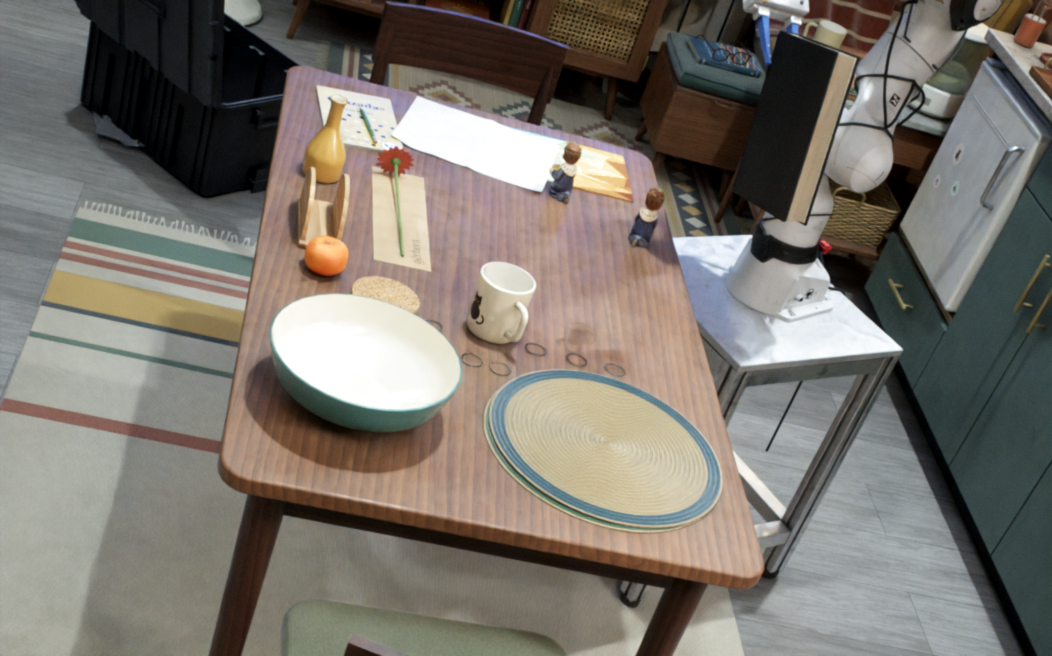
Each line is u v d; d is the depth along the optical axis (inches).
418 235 89.71
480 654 78.60
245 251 139.14
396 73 182.51
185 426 115.86
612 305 89.84
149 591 100.62
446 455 72.81
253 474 67.39
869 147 98.47
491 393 78.34
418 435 73.46
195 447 114.17
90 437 111.53
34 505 104.01
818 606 121.33
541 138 106.26
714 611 116.62
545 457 74.49
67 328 121.54
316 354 75.02
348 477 69.21
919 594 126.83
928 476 142.92
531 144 104.87
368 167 95.02
